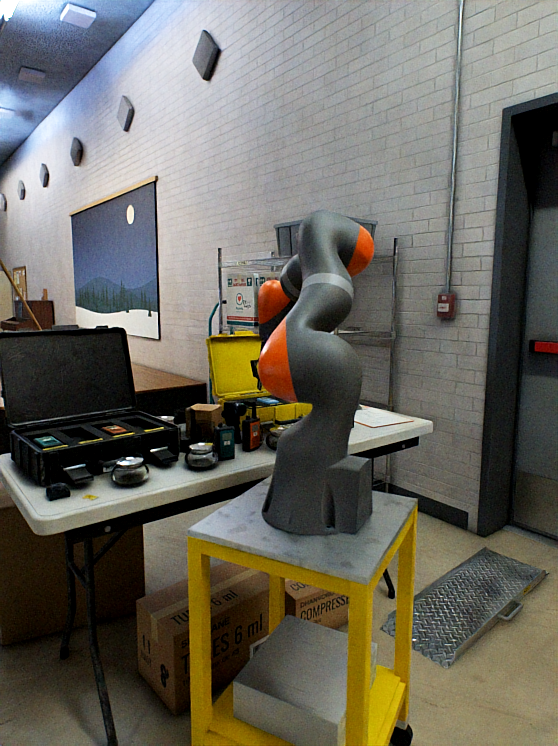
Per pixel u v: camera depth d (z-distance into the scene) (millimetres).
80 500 1248
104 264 6698
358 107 3081
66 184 7782
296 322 1183
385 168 2956
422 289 2821
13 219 10919
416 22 2715
